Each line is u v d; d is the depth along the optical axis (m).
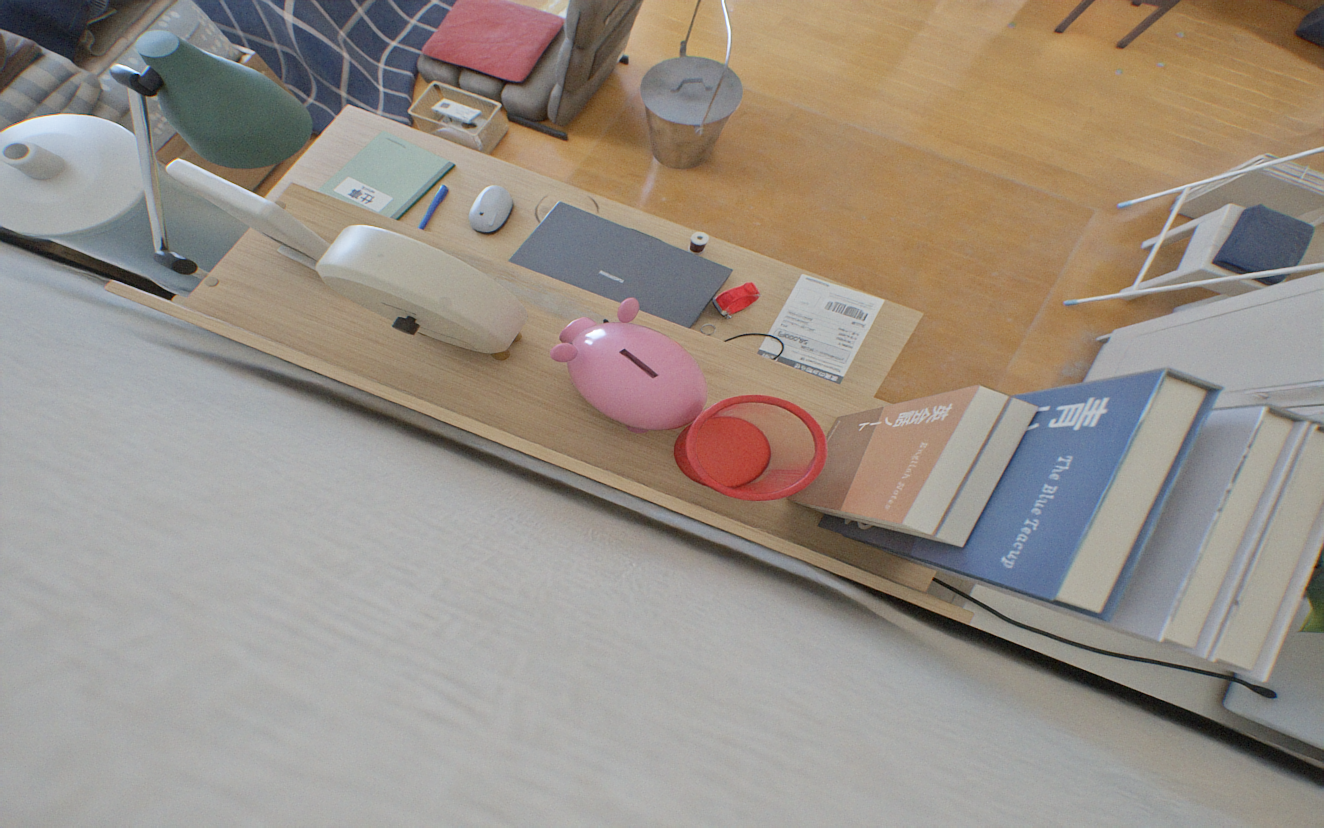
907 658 0.224
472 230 0.706
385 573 0.094
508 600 0.105
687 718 0.082
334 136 0.726
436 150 0.726
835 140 1.555
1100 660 0.398
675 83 1.295
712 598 0.190
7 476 0.076
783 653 0.149
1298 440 0.169
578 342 0.288
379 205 0.702
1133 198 1.543
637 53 1.593
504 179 0.721
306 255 0.349
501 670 0.075
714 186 1.519
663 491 0.338
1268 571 0.164
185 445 0.126
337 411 0.331
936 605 0.296
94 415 0.122
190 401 0.182
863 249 1.494
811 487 0.325
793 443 0.362
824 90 1.585
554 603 0.114
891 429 0.271
